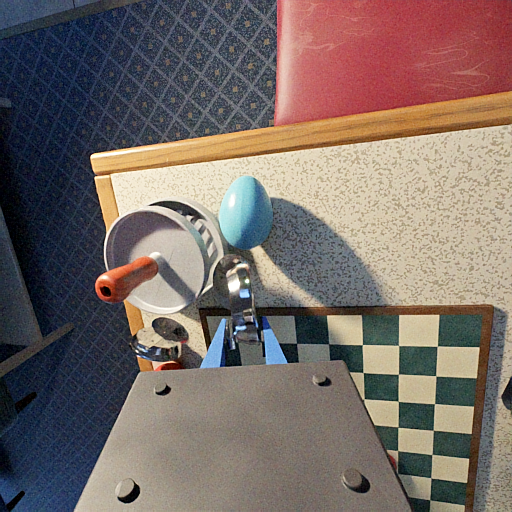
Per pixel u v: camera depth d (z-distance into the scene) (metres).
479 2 0.445
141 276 0.296
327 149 0.319
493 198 0.294
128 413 0.126
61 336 1.602
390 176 0.311
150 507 0.092
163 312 0.355
